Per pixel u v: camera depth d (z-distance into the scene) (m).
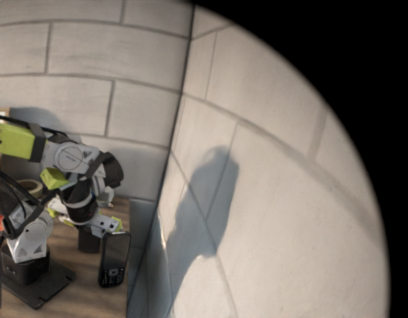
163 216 0.806
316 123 0.139
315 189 0.160
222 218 0.375
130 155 0.814
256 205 0.273
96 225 0.559
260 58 0.198
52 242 0.692
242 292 0.295
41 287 0.569
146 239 1.037
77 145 0.406
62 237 0.710
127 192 0.911
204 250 0.442
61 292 0.578
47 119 0.756
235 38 0.245
